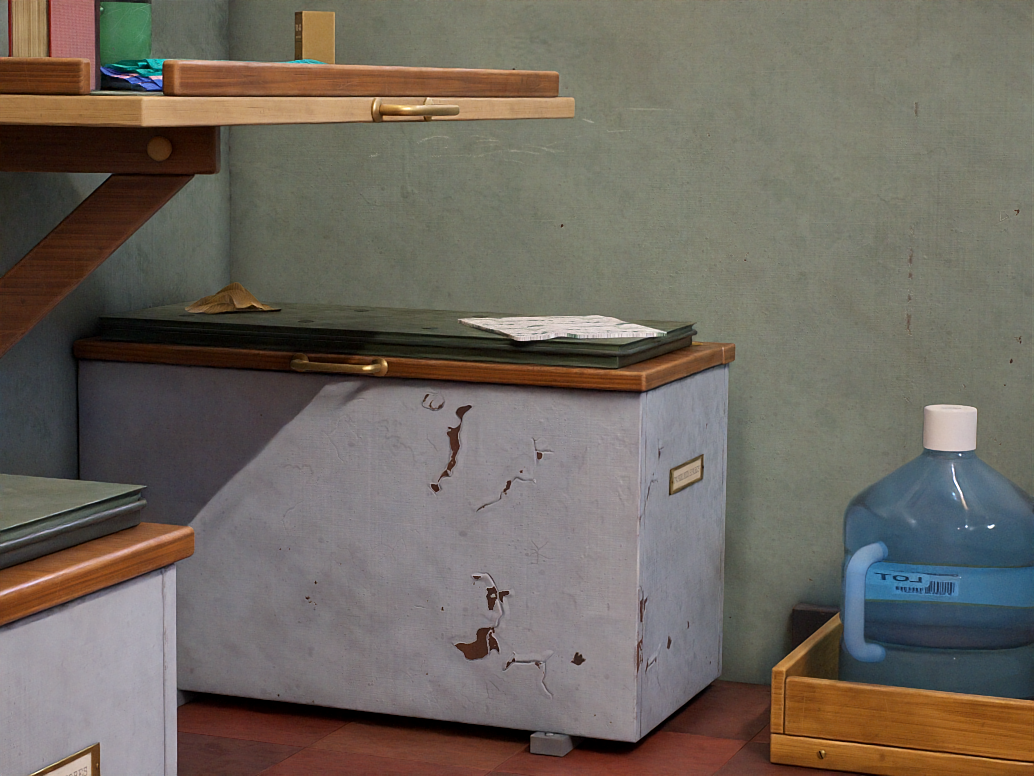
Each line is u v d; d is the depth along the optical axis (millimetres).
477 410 2647
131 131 1988
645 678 2644
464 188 3044
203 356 2752
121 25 2204
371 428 2698
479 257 3047
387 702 2731
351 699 2748
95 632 1535
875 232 2853
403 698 2723
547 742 2642
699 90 2914
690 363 2708
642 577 2612
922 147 2821
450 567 2682
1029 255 2789
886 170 2840
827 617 2905
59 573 1478
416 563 2697
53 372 2789
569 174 2989
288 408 2734
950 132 2807
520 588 2653
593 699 2636
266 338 2736
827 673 2792
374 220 3096
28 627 1461
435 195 3060
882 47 2825
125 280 2931
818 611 2908
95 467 2840
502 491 2647
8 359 2699
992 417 2827
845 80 2846
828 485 2911
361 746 2674
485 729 2751
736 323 2931
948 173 2813
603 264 2986
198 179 3088
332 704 2758
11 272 2012
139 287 2963
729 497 2960
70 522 1536
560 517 2625
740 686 2964
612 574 2610
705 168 2923
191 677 2824
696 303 2947
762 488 2943
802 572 2936
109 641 1553
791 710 2604
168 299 3033
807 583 2935
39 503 1557
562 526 2625
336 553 2733
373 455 2701
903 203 2837
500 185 3025
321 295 3137
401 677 2721
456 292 3065
